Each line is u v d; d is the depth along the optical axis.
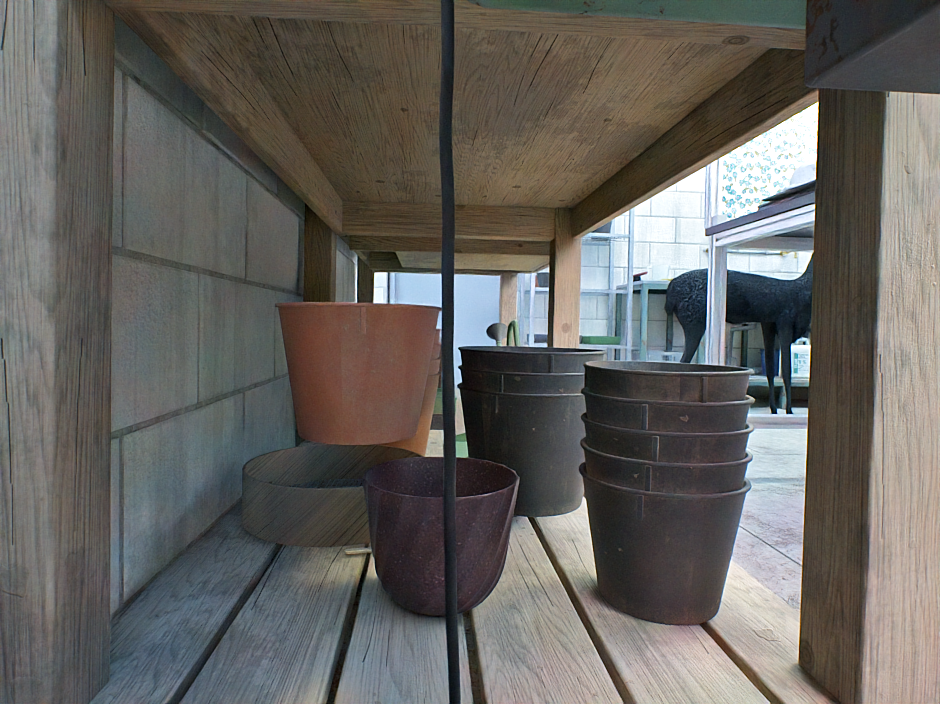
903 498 0.395
